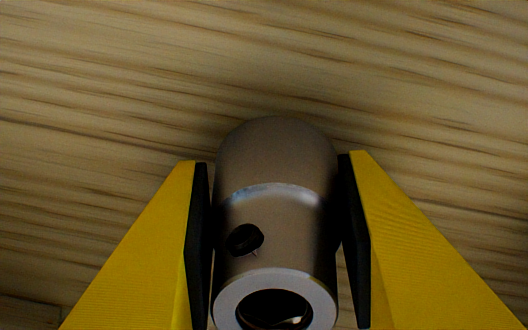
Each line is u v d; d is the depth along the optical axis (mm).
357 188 142
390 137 159
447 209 170
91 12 143
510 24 143
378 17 143
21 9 143
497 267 180
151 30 145
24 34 146
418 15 143
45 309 188
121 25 145
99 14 144
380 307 117
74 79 152
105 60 149
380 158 162
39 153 162
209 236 148
